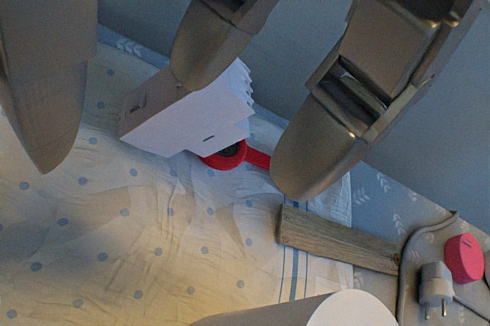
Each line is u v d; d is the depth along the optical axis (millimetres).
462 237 434
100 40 318
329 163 111
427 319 361
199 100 236
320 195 370
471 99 491
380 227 398
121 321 232
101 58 308
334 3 419
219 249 291
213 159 305
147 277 255
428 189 686
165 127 259
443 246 445
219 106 243
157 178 291
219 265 286
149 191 283
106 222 252
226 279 284
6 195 224
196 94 231
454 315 404
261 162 334
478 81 463
